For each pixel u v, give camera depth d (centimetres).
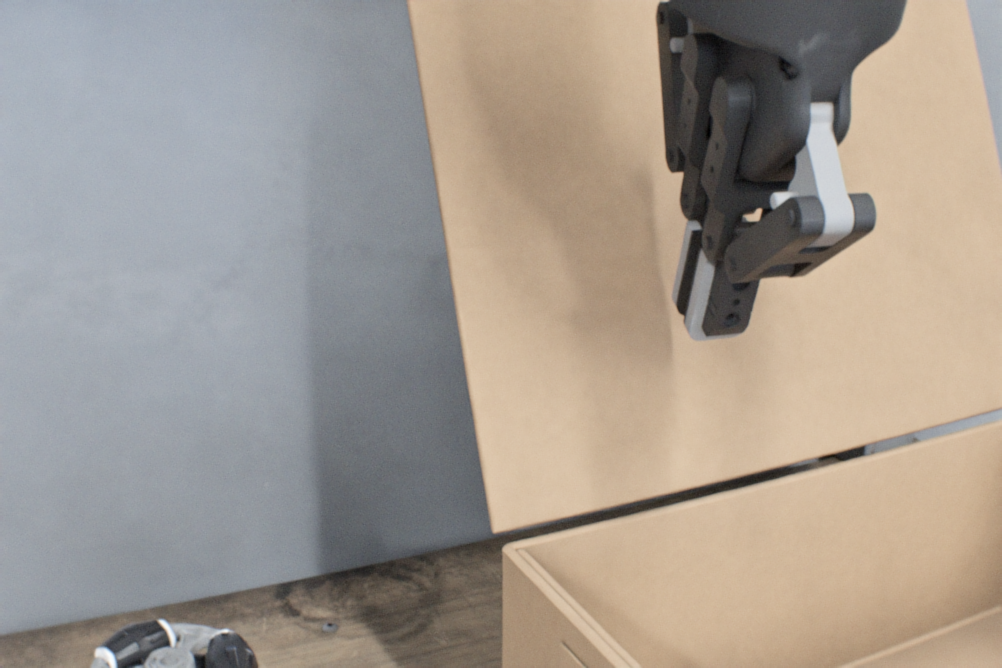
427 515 69.5
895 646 58.3
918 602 58.0
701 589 51.5
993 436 56.6
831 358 53.6
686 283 45.4
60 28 53.6
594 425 49.1
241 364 62.3
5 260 55.8
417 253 64.4
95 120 55.6
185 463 62.6
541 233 48.8
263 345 62.5
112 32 54.7
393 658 59.1
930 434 84.4
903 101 56.2
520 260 48.4
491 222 48.0
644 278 50.4
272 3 57.3
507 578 46.8
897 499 55.0
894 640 58.1
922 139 56.5
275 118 59.2
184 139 57.7
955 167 57.2
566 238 49.2
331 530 67.3
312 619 62.1
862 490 53.8
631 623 50.5
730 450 51.4
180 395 61.5
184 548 64.0
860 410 54.0
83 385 59.2
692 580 51.2
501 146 48.4
